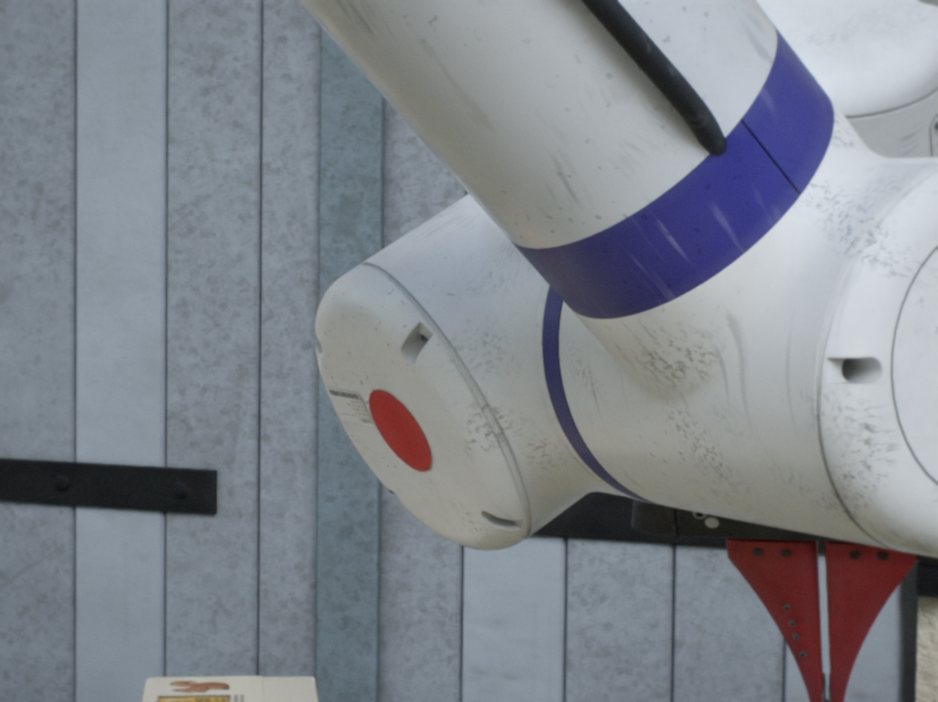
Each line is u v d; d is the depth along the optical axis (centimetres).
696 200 50.9
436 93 50.0
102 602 175.6
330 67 164.9
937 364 51.2
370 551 165.6
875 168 53.1
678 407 55.4
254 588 170.8
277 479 169.5
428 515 68.2
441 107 50.4
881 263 50.3
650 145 50.1
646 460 58.1
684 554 158.1
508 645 163.3
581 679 161.3
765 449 52.9
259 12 168.4
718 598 157.3
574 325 59.0
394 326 63.1
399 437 66.6
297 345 168.3
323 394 166.4
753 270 51.9
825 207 51.9
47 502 176.5
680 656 158.5
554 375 60.1
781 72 52.0
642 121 49.9
